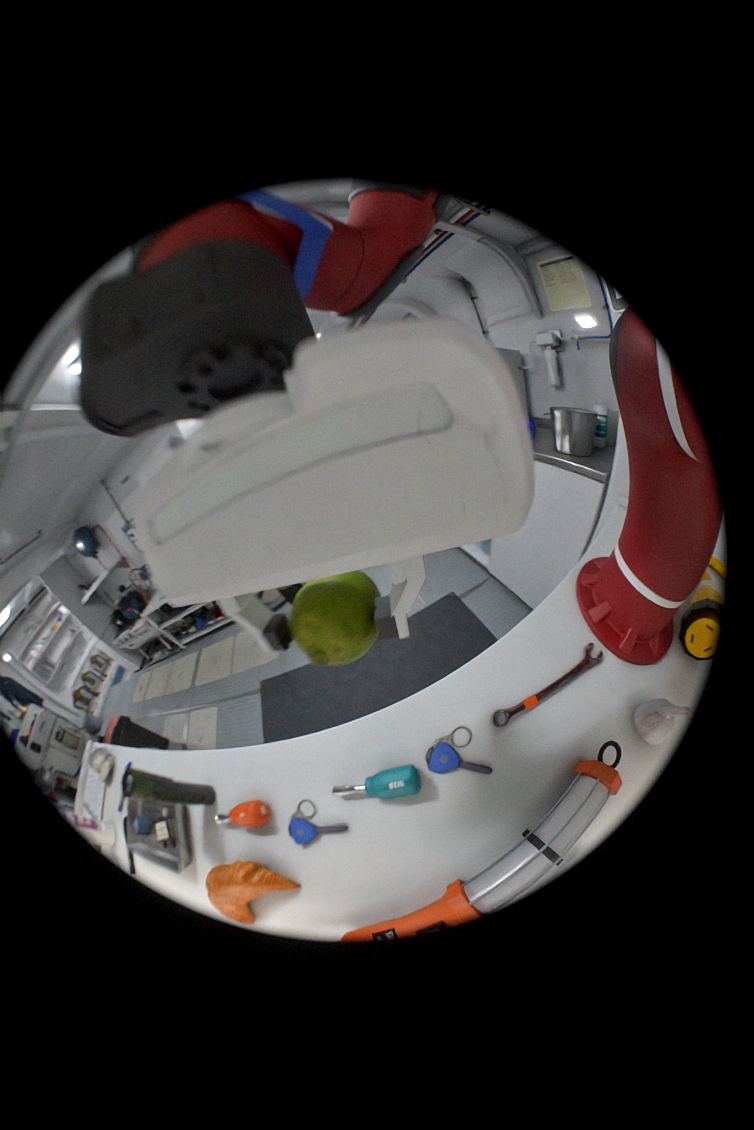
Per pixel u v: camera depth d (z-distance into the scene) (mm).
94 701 1306
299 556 71
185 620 1853
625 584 105
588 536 412
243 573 78
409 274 398
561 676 137
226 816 111
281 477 63
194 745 880
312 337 52
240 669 1358
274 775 172
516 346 511
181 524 76
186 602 94
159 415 57
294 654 1331
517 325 404
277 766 183
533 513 644
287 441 58
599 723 71
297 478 60
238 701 1134
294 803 138
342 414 53
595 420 266
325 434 56
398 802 119
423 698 208
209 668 1454
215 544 74
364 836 93
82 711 994
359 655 102
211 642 1722
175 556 81
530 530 696
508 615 953
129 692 1452
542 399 603
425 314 727
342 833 100
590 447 334
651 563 65
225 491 67
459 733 158
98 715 1147
